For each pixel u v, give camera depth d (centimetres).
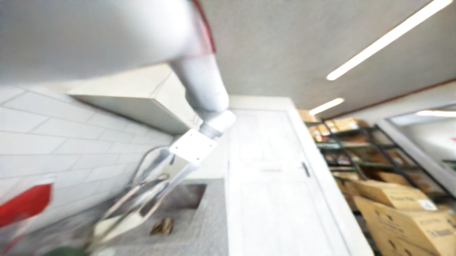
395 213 60.0
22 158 24.5
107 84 34.5
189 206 59.2
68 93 30.6
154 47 6.0
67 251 19.2
